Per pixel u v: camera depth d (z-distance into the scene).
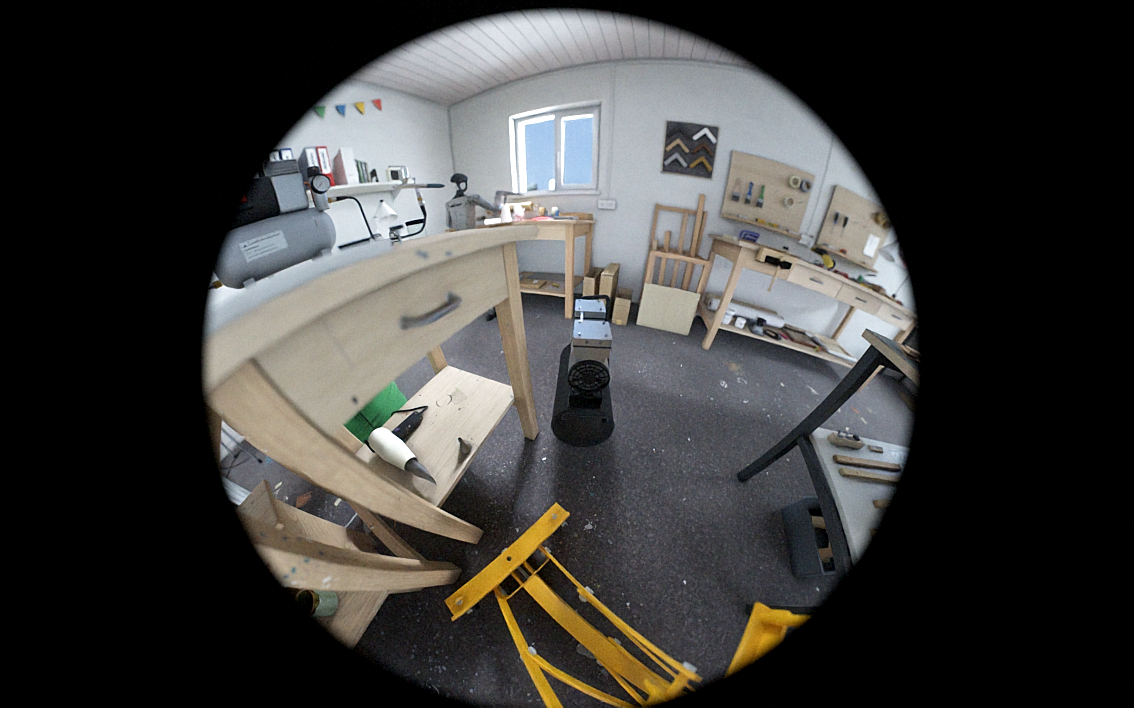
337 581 0.146
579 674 0.265
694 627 0.331
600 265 2.182
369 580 0.198
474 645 0.316
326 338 0.158
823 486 0.318
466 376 0.863
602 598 0.448
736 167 1.092
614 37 0.593
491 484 0.769
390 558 0.285
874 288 0.694
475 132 1.574
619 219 1.808
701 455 0.842
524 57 0.823
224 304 0.064
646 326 1.824
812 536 0.366
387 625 0.302
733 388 1.184
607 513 0.681
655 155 1.317
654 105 1.029
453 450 0.587
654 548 0.562
